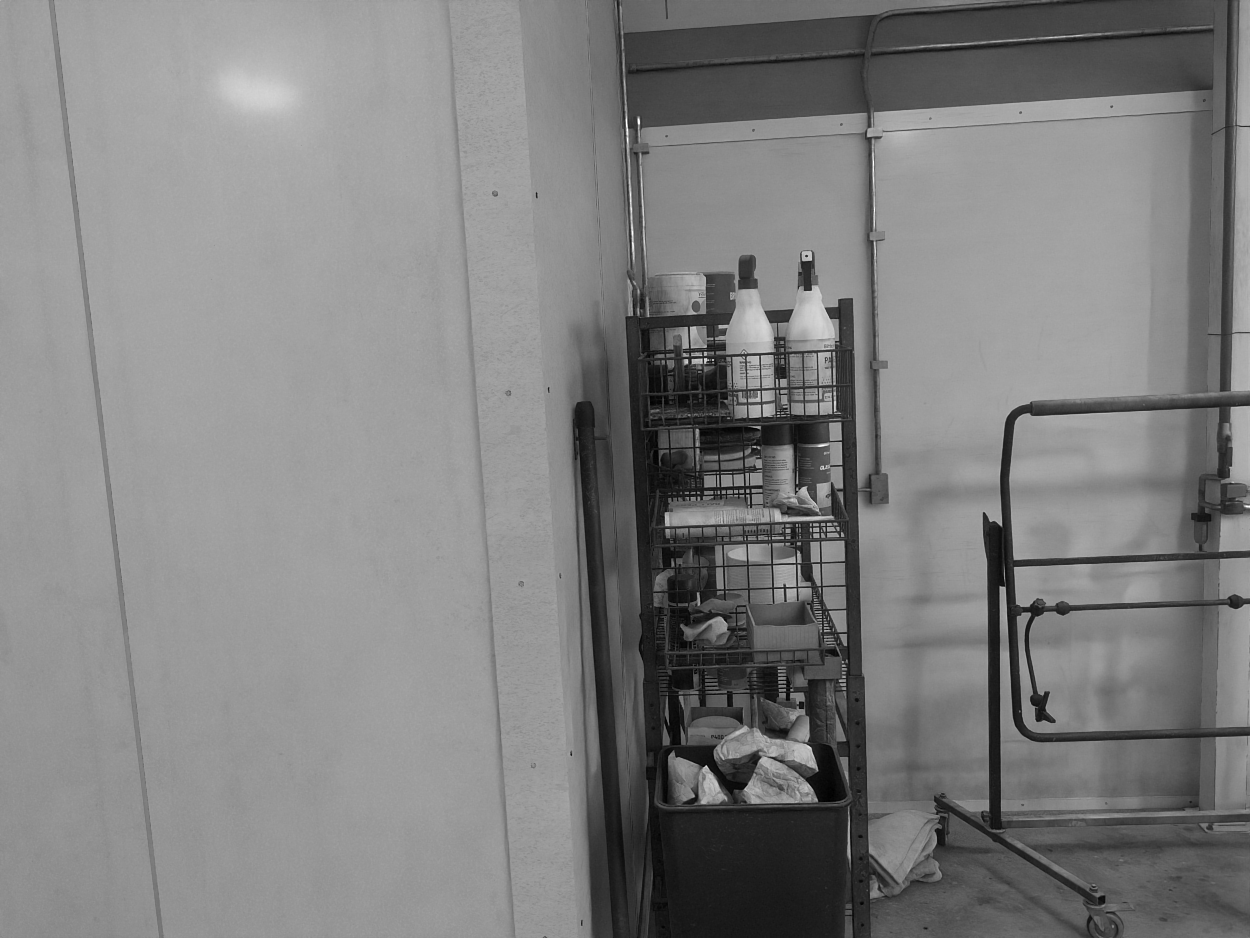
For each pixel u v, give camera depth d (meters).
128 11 1.581
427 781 1.713
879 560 3.799
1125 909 3.008
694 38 3.999
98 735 1.741
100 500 1.687
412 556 1.664
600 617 1.945
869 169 3.592
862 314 3.687
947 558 3.781
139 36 1.585
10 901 1.793
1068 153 3.570
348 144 1.585
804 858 1.823
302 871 1.749
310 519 1.667
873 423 3.735
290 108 1.584
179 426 1.661
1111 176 3.570
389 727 1.705
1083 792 3.861
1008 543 3.281
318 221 1.603
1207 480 3.618
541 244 1.649
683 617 2.205
